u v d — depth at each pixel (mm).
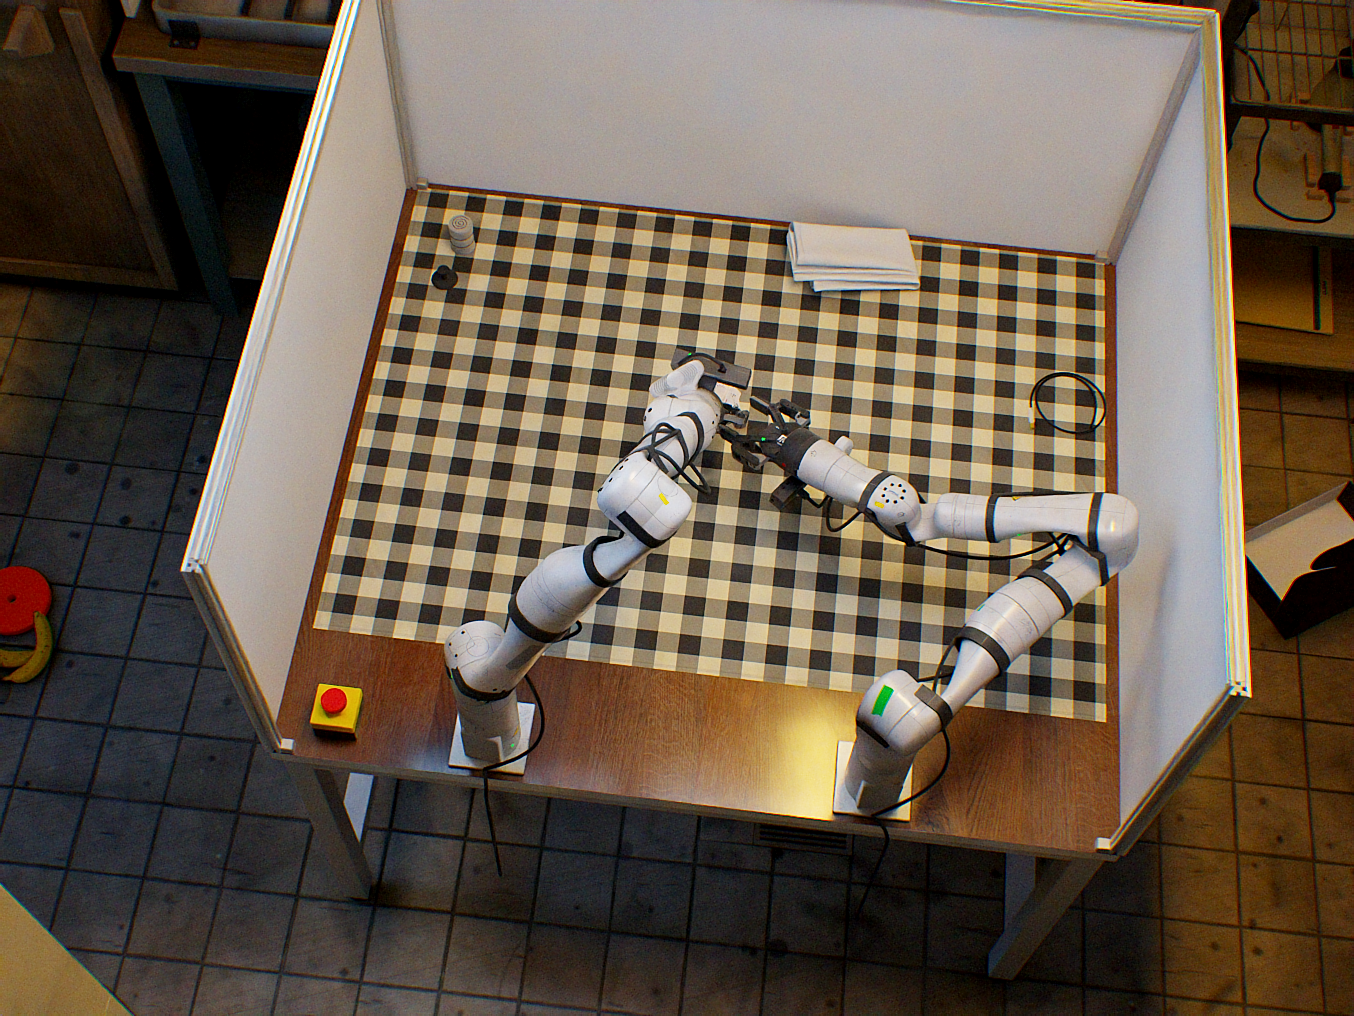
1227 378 2412
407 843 3562
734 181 3234
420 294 3218
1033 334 3200
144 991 3408
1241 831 3607
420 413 3093
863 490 2699
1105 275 3269
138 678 3727
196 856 3541
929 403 3123
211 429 4029
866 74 2955
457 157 3269
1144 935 3498
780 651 2882
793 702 2840
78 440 4009
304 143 2583
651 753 2793
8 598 3788
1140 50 2834
